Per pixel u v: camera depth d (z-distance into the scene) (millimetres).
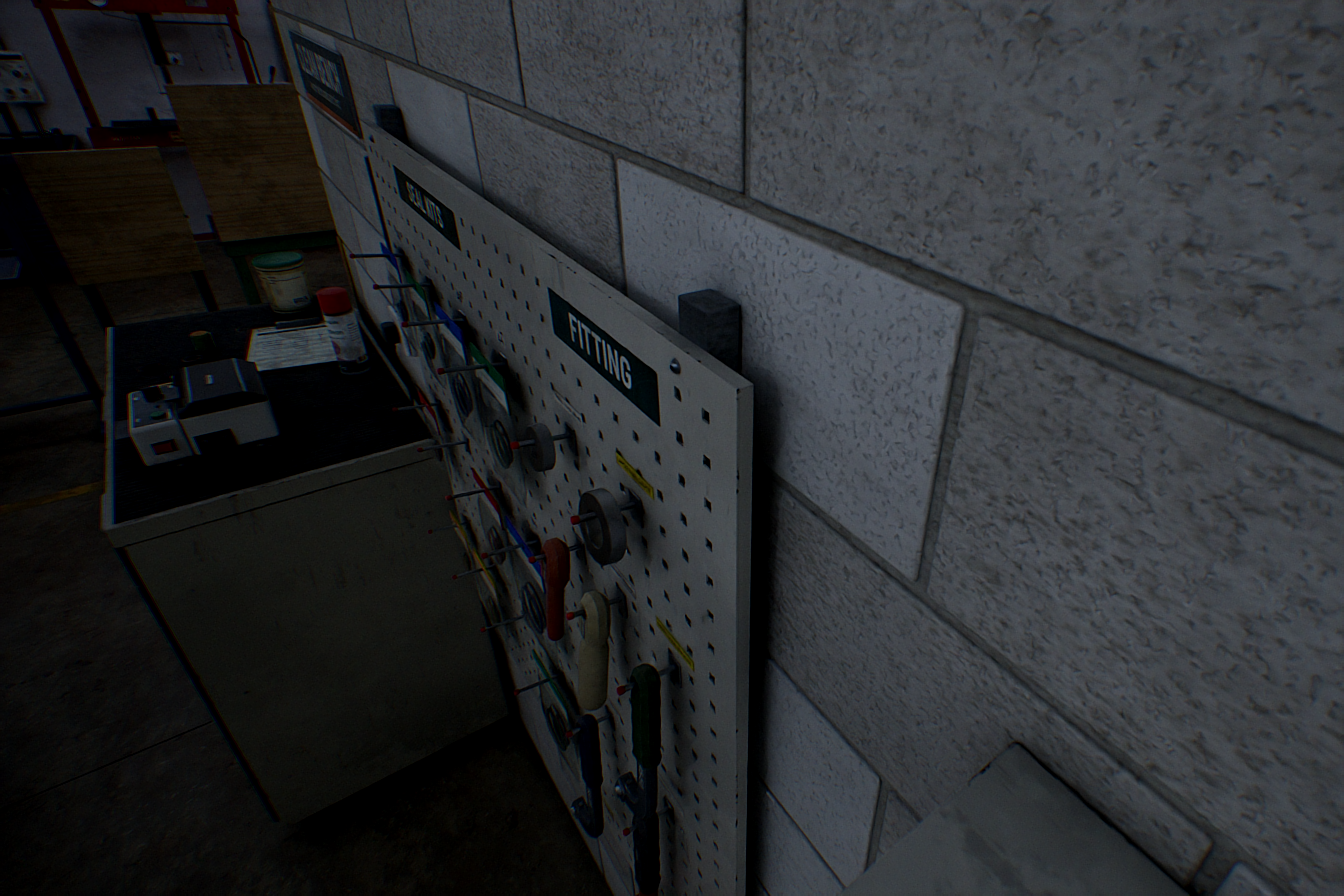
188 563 1375
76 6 4358
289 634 1561
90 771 1942
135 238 3000
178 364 1773
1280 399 257
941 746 486
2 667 2199
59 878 1717
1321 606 267
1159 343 286
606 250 676
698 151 504
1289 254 242
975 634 432
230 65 5172
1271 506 270
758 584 631
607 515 636
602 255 687
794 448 521
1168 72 254
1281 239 242
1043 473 350
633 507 676
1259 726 300
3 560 2574
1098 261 296
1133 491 314
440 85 930
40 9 4282
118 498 1332
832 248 428
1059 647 375
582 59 600
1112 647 348
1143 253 280
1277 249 244
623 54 545
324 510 1494
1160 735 341
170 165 5200
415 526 1638
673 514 617
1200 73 246
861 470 466
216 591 1428
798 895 779
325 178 2029
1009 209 321
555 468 867
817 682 599
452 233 920
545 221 779
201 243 5469
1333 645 268
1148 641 331
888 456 440
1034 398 341
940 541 424
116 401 1611
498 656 2142
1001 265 333
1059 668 379
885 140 366
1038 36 287
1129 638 339
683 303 520
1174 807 352
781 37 404
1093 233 294
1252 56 233
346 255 2167
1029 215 314
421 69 991
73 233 2877
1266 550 277
